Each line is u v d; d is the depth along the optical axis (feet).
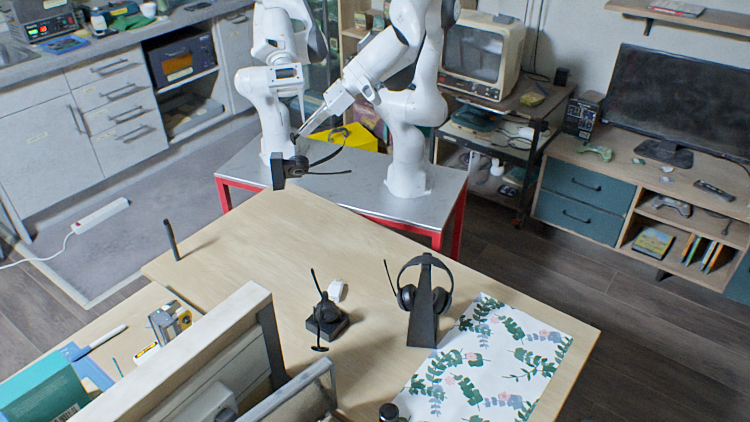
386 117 5.819
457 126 9.154
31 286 8.196
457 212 7.096
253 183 6.594
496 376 4.080
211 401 3.139
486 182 9.478
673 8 6.984
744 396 6.641
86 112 8.905
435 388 3.998
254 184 6.598
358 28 9.992
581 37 8.376
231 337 3.271
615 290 8.078
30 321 7.645
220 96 11.453
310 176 6.696
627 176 7.501
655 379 6.840
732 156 7.366
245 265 5.068
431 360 4.199
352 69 4.477
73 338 4.227
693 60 7.070
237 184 6.728
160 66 9.795
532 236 9.080
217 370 3.216
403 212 6.106
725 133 7.282
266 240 5.354
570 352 4.258
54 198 9.008
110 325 4.329
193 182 10.403
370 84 4.474
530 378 4.065
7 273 8.423
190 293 4.784
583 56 8.505
